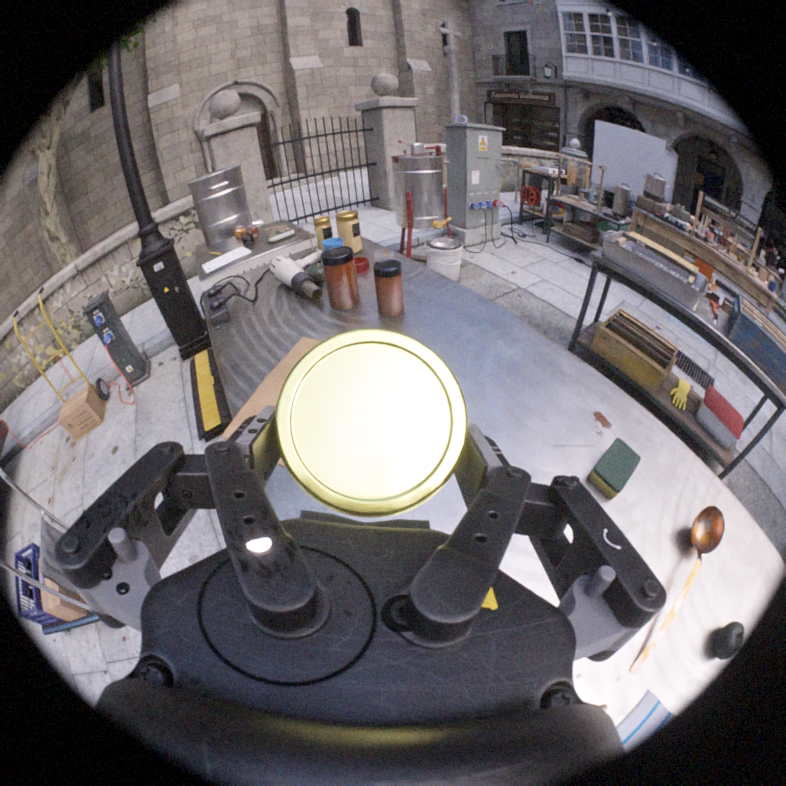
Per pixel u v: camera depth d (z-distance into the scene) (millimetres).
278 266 916
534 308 2287
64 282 2032
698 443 1251
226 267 1108
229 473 69
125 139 1004
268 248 1192
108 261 2355
